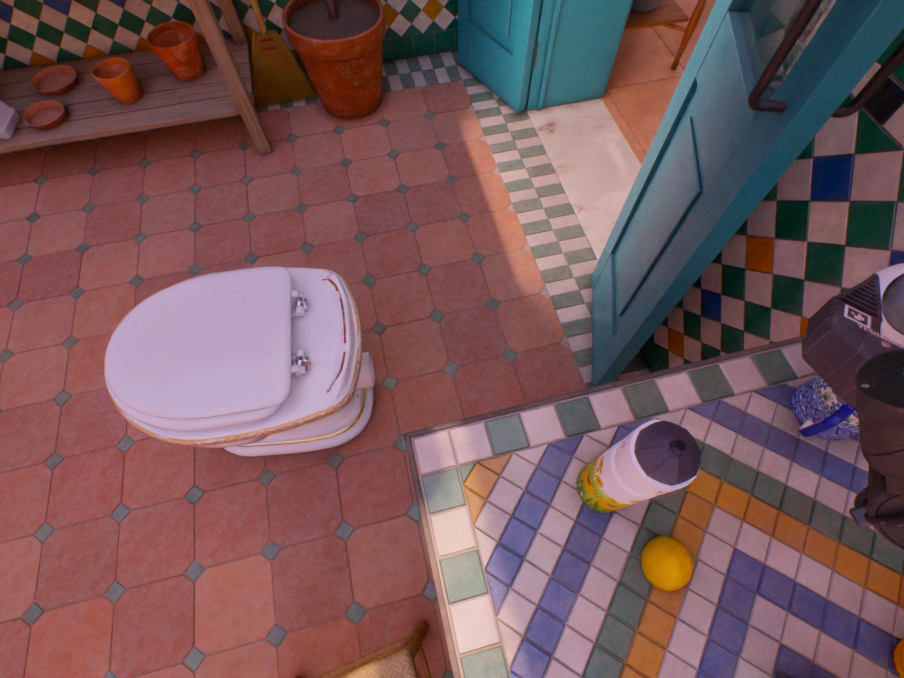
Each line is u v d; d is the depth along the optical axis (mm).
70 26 1770
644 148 1924
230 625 1162
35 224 1741
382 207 1779
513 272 1643
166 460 1346
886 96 653
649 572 531
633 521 571
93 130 1680
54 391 1441
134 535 1255
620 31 1810
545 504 578
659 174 1059
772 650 510
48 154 1907
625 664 505
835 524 568
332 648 1140
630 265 1197
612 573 545
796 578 543
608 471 473
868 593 535
